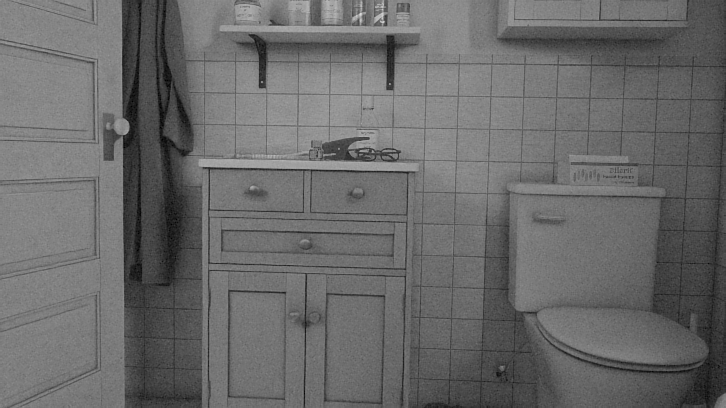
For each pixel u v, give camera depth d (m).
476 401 2.123
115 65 1.900
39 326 1.671
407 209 1.704
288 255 1.730
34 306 1.645
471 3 2.032
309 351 1.745
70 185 1.761
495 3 2.028
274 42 2.068
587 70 2.024
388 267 1.715
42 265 1.678
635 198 1.842
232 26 1.897
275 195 1.721
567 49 2.023
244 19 1.939
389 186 1.699
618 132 2.031
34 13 1.607
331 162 1.691
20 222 1.599
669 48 2.003
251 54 2.089
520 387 2.110
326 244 1.729
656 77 2.012
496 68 2.042
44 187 1.674
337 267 1.726
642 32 1.883
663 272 2.053
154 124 1.975
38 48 1.626
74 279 1.776
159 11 2.004
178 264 2.155
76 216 1.781
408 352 1.726
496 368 2.110
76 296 1.786
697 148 2.019
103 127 1.861
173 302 2.166
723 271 1.988
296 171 1.713
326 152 1.830
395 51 2.058
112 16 1.879
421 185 2.084
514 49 2.034
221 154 2.119
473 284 2.096
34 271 1.644
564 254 1.869
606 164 1.871
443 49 2.048
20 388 1.620
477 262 2.090
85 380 1.834
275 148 2.106
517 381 2.109
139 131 1.962
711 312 2.053
